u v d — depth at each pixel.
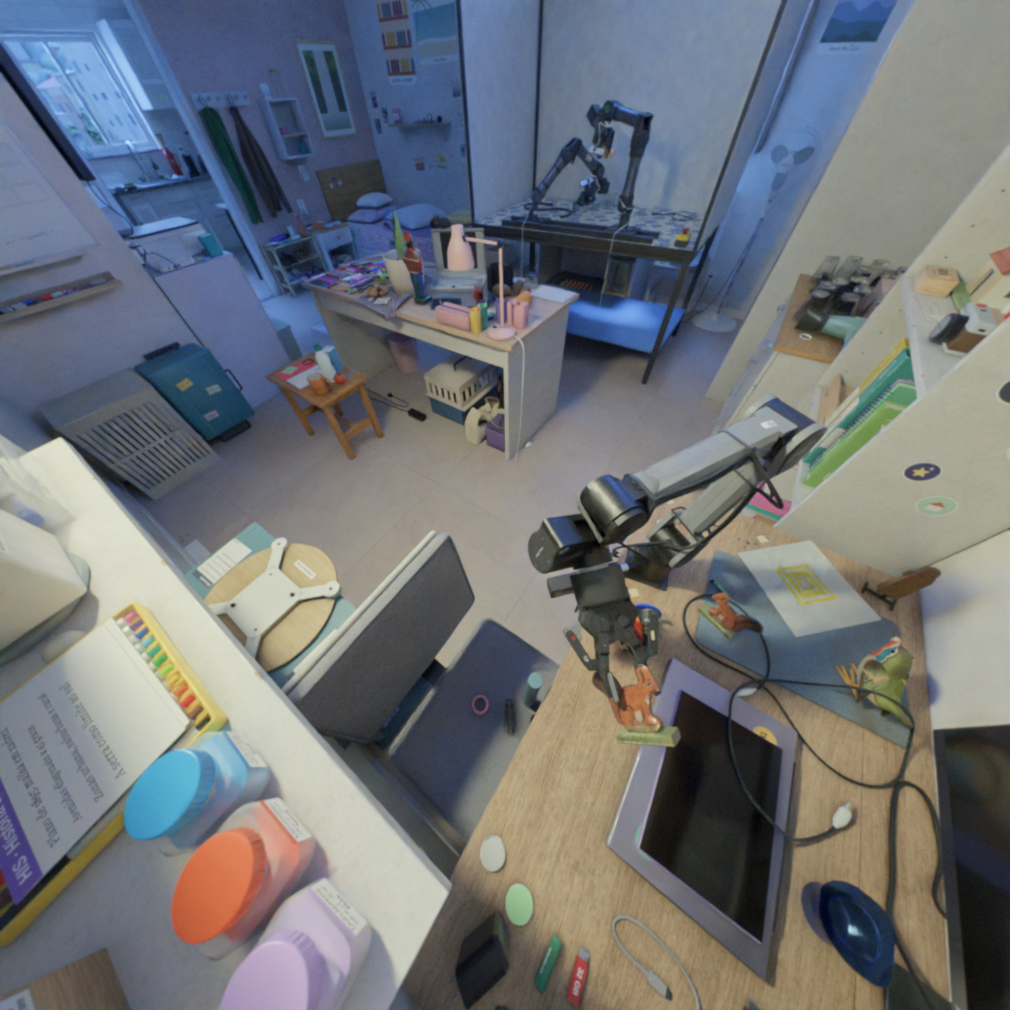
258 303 2.221
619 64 2.101
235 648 0.293
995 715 0.497
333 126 3.609
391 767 1.142
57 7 3.234
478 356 1.634
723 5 1.769
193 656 0.289
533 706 0.842
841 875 0.466
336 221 3.841
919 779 0.526
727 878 0.448
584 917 0.451
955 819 0.342
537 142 2.587
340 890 0.201
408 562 0.630
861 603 0.701
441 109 3.382
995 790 0.325
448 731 0.817
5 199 1.342
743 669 0.634
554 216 2.407
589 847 0.493
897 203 1.398
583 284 3.527
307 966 0.151
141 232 1.851
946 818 0.350
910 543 0.719
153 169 4.190
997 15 1.050
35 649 0.297
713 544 0.805
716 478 0.399
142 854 0.213
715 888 0.443
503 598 1.506
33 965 0.185
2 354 1.502
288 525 1.802
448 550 0.659
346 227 3.862
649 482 0.404
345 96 3.577
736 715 0.572
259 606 0.772
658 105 2.134
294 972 0.148
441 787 0.748
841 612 0.689
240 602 0.780
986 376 0.504
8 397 1.567
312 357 2.035
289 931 0.163
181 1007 0.175
